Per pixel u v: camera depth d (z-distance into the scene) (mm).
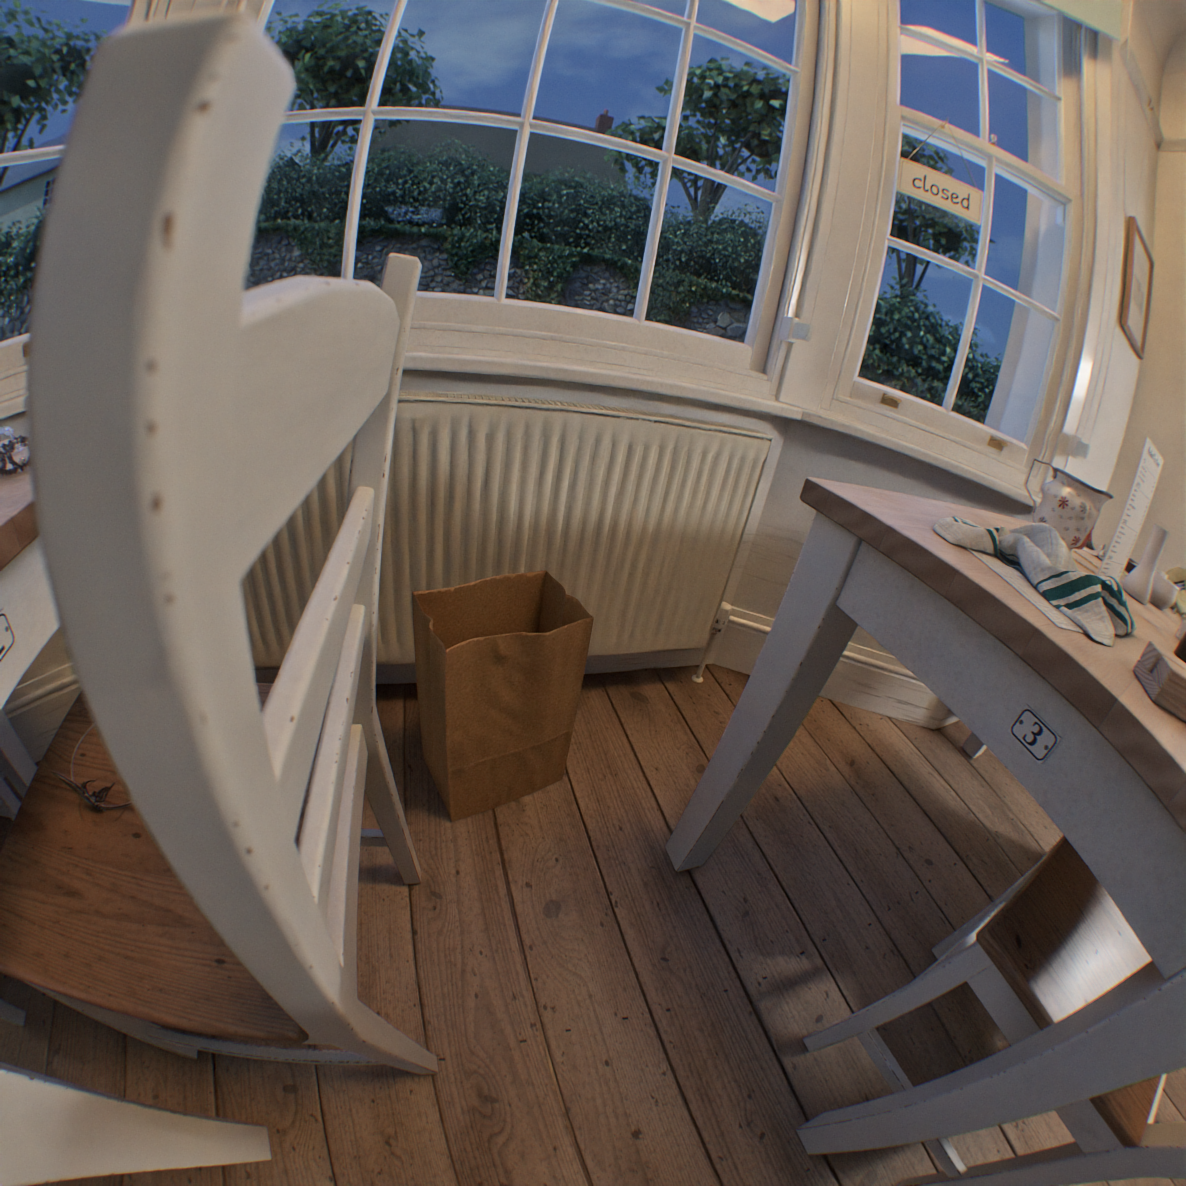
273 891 103
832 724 1255
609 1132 403
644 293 888
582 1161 360
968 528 388
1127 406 829
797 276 888
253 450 93
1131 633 302
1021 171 550
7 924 142
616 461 903
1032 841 865
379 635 966
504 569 963
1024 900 330
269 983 142
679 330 950
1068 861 363
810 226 826
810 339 961
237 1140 212
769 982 633
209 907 100
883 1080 430
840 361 977
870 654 1258
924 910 738
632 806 955
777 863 856
